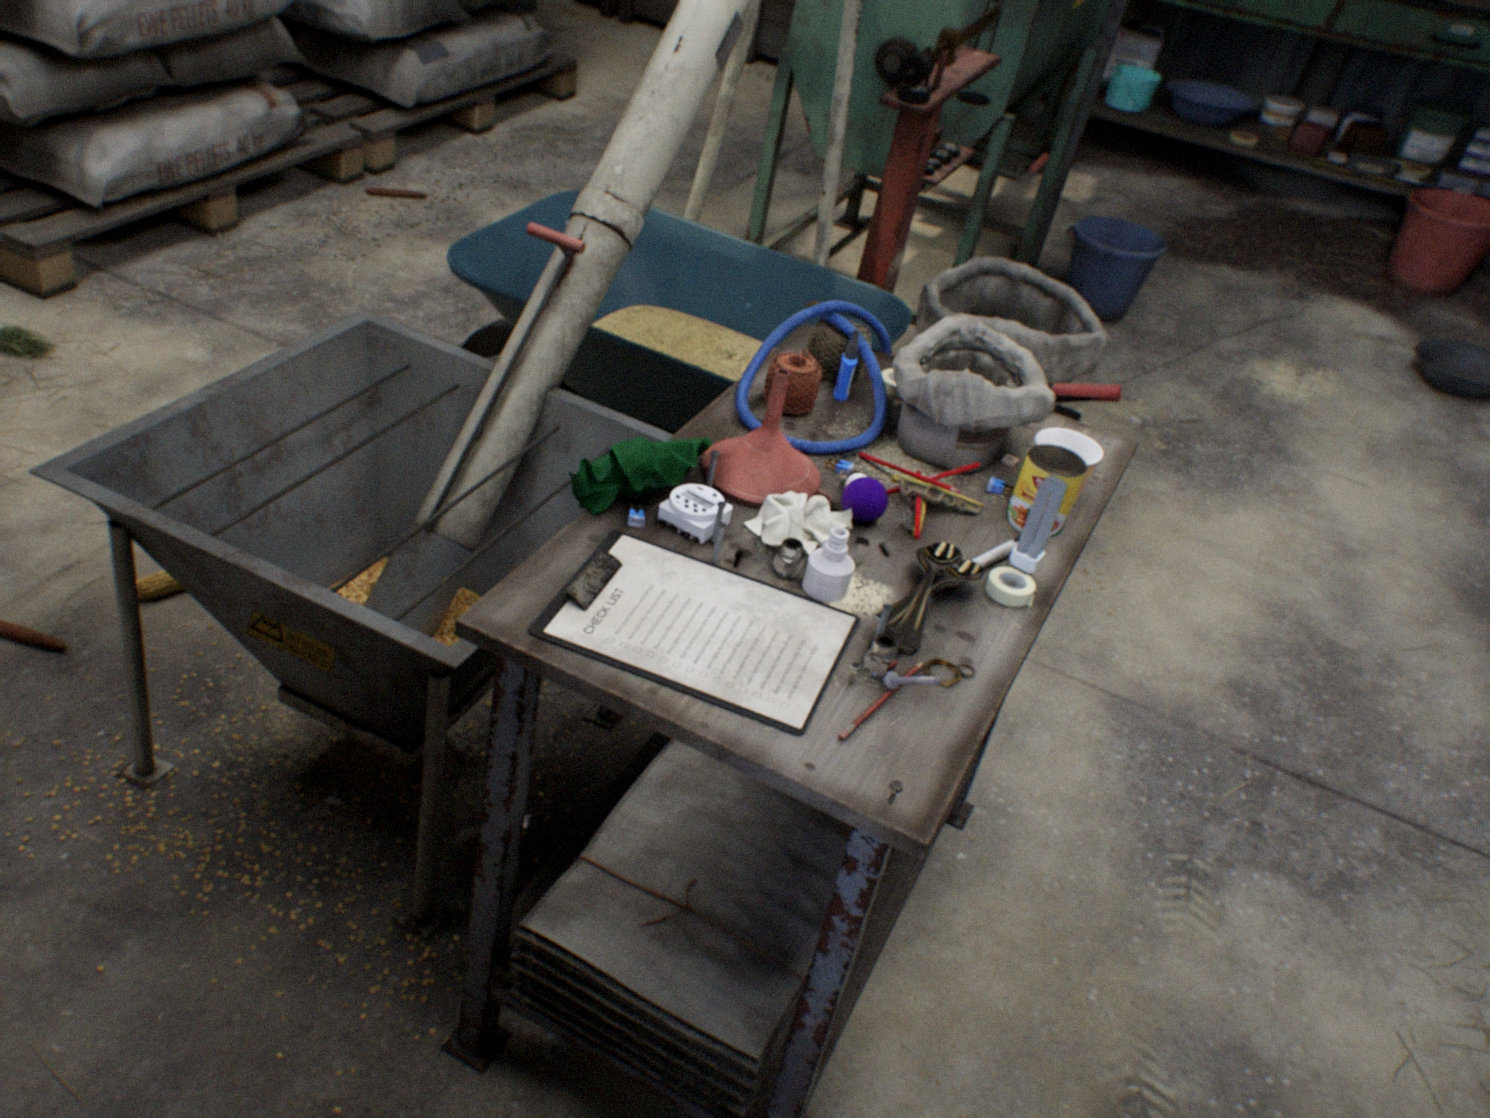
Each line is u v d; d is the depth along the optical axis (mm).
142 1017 1919
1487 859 2607
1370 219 5467
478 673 2182
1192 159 5796
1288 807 2626
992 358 1938
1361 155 5319
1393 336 4559
